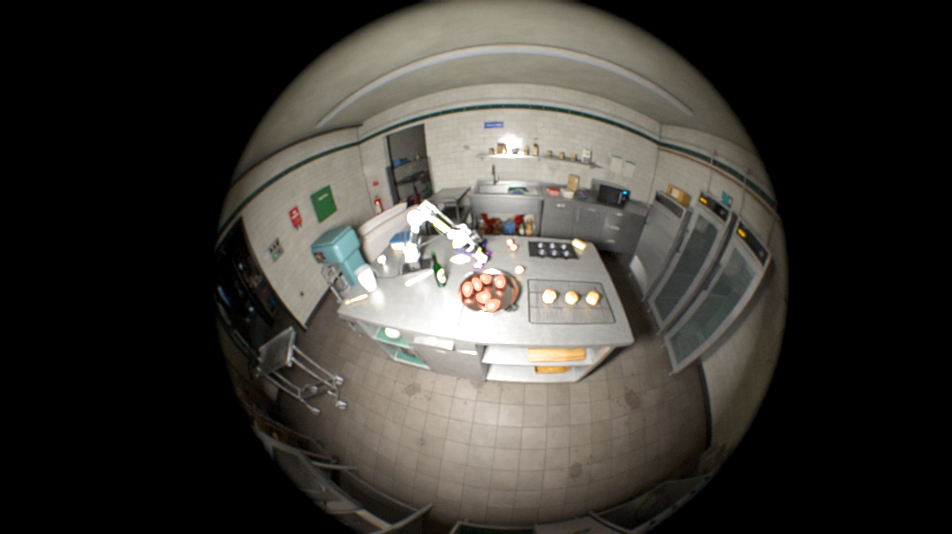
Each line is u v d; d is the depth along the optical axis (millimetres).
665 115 909
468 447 987
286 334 612
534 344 749
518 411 1226
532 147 2265
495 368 1407
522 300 930
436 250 1285
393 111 1735
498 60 818
